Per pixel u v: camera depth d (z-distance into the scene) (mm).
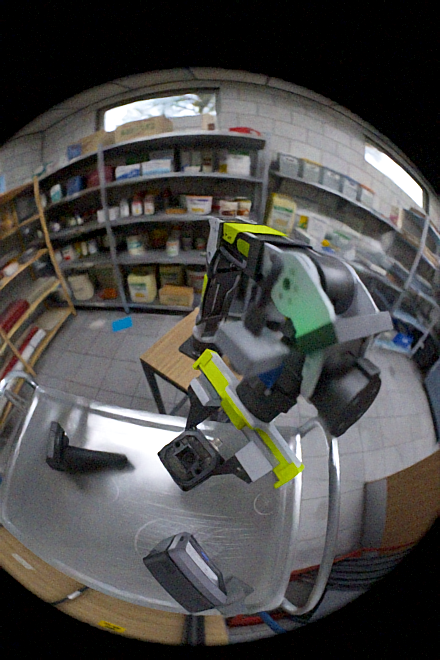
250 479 175
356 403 110
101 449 410
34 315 1751
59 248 1518
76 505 306
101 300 1909
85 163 910
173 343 719
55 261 1429
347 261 1045
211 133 626
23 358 1305
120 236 1628
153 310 1998
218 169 1071
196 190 1334
